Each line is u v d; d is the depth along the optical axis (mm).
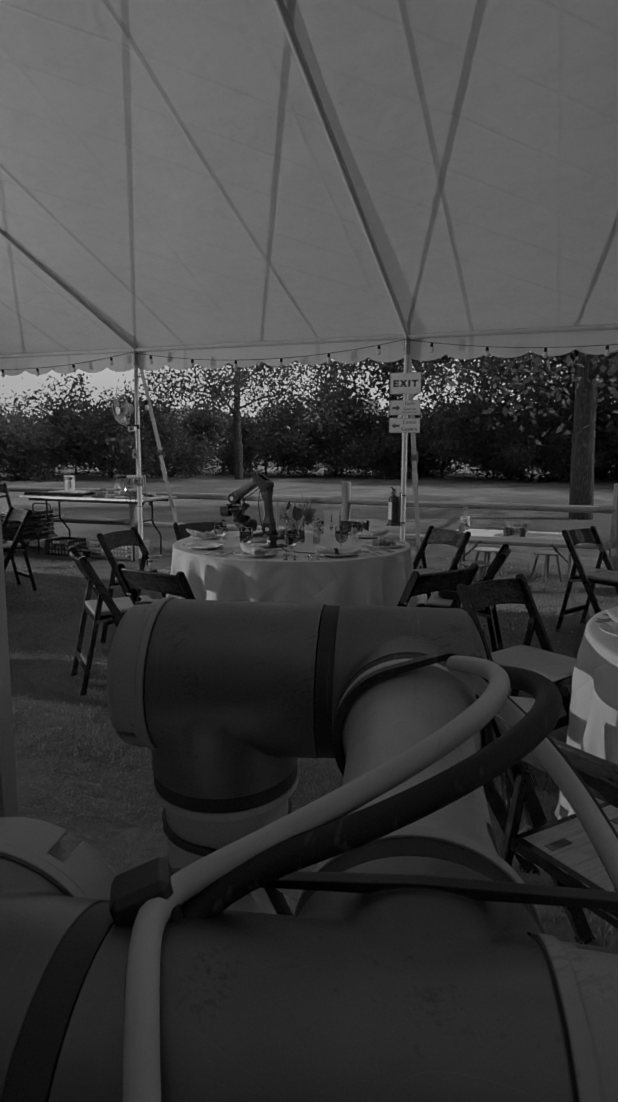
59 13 3798
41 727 3461
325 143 4462
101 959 131
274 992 125
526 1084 111
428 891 150
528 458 28721
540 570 7950
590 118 4028
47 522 9540
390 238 5342
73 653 4710
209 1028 120
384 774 158
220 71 4028
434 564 8304
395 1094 112
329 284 6050
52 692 3959
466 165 4525
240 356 7366
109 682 323
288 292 6252
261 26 3715
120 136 4655
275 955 132
